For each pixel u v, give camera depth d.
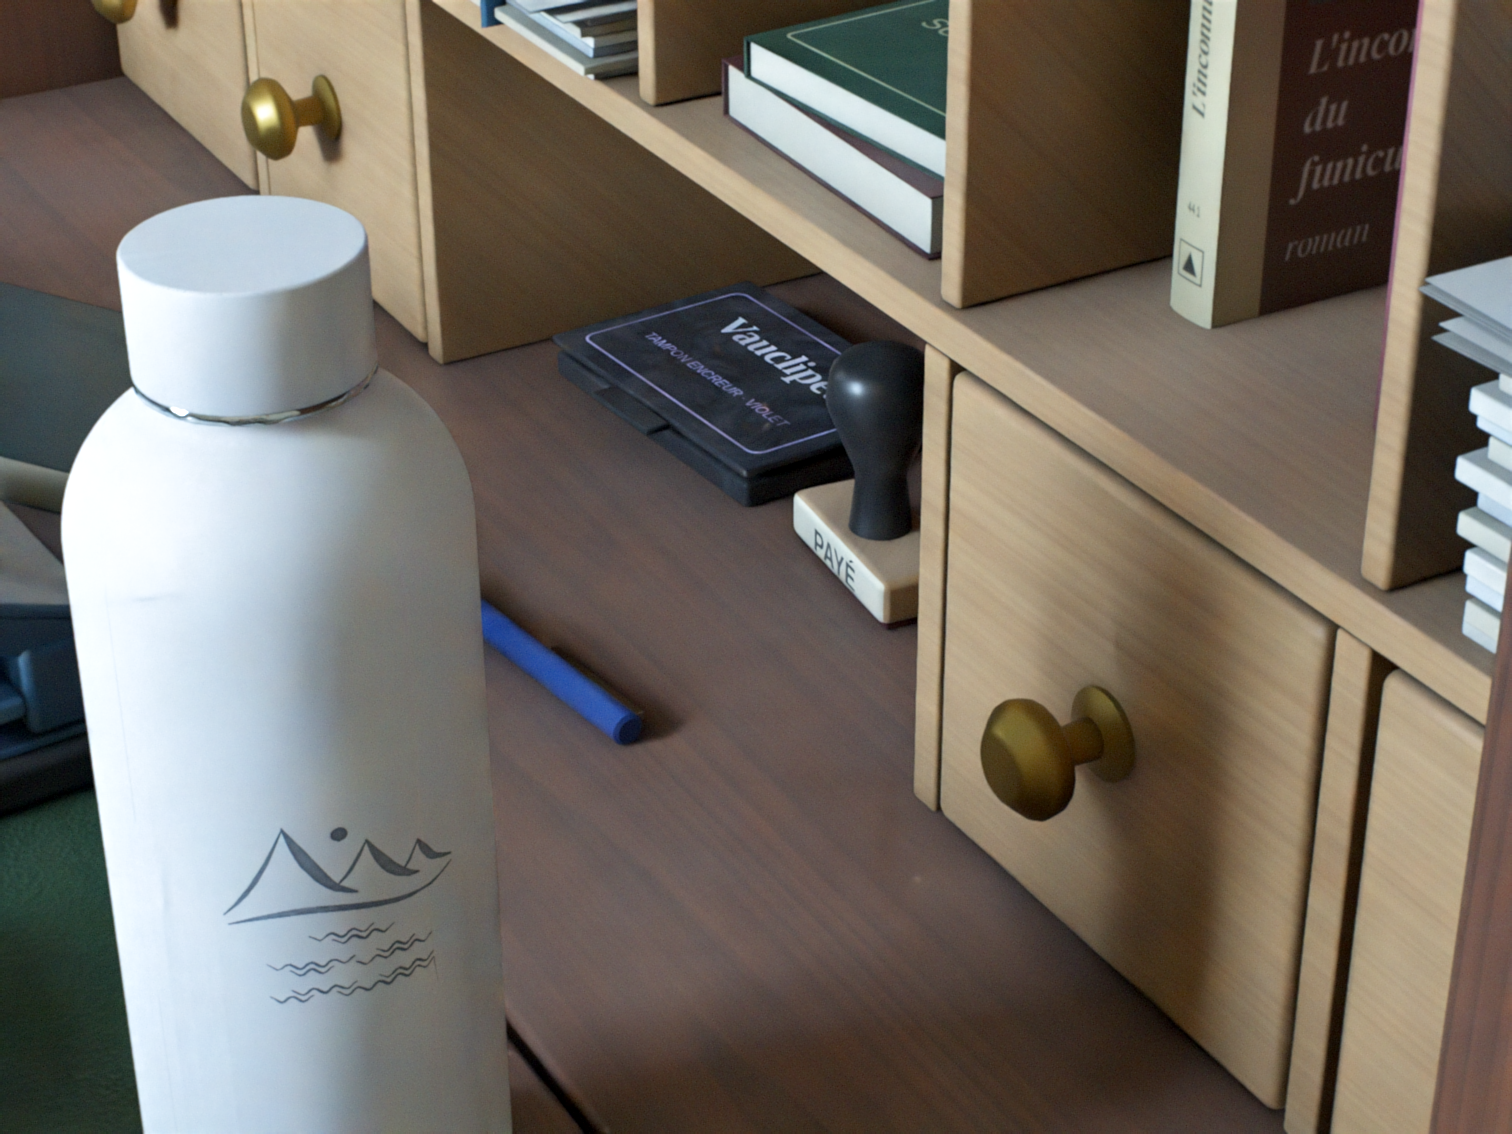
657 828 0.727
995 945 0.686
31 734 0.734
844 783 0.744
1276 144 0.644
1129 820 0.649
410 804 0.514
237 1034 0.529
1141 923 0.656
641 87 0.779
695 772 0.748
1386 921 0.575
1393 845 0.567
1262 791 0.601
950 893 0.703
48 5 1.155
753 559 0.842
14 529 0.762
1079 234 0.674
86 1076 0.646
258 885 0.511
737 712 0.773
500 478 0.885
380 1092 0.539
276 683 0.491
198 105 1.100
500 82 0.917
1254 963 0.620
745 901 0.701
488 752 0.540
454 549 0.505
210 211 0.501
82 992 0.671
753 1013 0.664
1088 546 0.636
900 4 0.766
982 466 0.666
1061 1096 0.639
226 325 0.475
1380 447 0.546
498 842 0.722
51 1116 0.634
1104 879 0.665
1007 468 0.657
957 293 0.665
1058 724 0.631
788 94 0.739
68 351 0.880
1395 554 0.553
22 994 0.671
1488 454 0.526
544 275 0.956
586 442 0.905
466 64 0.909
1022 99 0.649
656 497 0.875
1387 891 0.572
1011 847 0.699
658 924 0.693
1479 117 0.514
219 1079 0.535
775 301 0.960
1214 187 0.643
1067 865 0.678
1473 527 0.530
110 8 1.079
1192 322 0.662
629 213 0.962
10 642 0.718
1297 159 0.649
